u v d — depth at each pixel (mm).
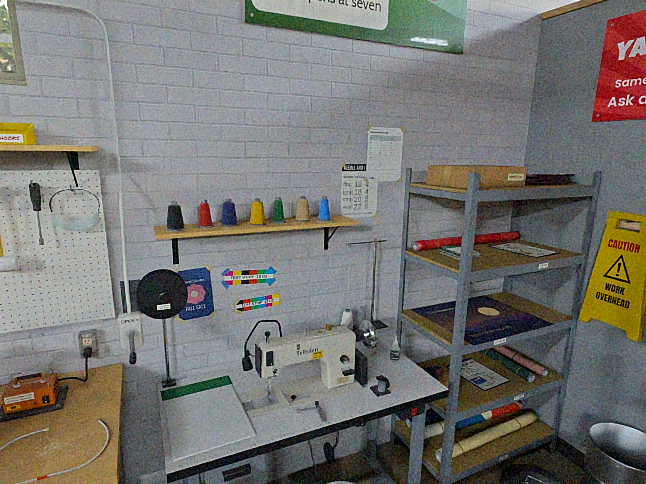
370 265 2240
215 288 1893
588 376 2310
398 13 1978
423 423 1916
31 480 1133
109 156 1597
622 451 2095
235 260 1906
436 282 2476
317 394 1795
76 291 1626
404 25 2005
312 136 1937
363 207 2140
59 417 1406
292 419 1628
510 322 2250
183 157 1713
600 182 2163
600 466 1912
